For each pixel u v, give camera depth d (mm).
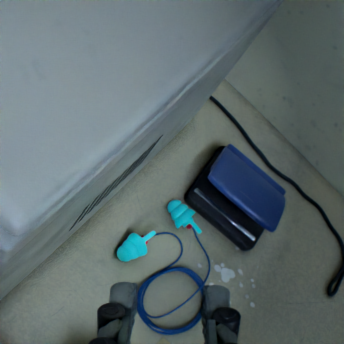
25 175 332
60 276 645
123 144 369
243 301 655
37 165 336
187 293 653
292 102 730
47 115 352
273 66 721
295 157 760
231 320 232
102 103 361
